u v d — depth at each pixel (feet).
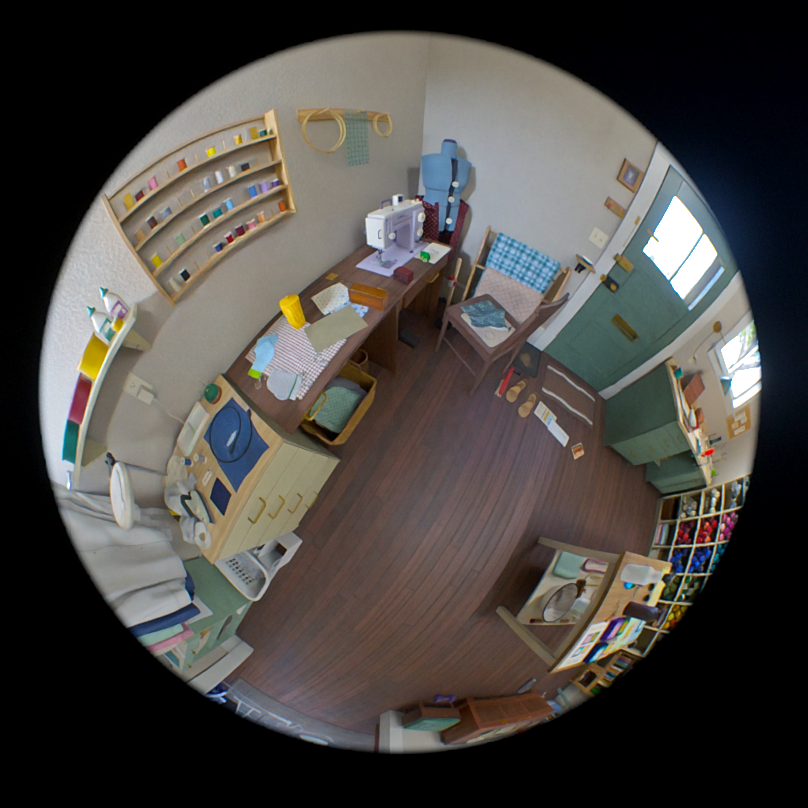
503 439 4.266
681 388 1.782
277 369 1.998
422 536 3.424
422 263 2.901
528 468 3.974
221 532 1.213
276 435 1.685
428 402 4.600
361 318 2.347
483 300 4.000
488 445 4.212
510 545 3.248
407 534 3.440
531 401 4.390
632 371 3.339
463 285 5.254
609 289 2.531
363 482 3.860
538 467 3.973
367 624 2.433
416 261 2.922
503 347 2.988
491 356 3.350
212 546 1.115
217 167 0.508
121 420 0.703
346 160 1.582
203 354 1.676
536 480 3.847
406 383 4.780
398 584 2.951
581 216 1.883
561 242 2.665
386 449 4.154
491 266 3.736
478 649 1.924
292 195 1.368
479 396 4.690
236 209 0.978
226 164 0.556
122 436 0.716
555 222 2.392
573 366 4.924
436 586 2.924
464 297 4.570
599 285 2.711
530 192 2.171
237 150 0.496
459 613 2.565
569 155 0.942
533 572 2.869
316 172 1.449
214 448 1.568
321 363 2.083
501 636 2.059
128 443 0.803
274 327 2.301
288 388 1.937
